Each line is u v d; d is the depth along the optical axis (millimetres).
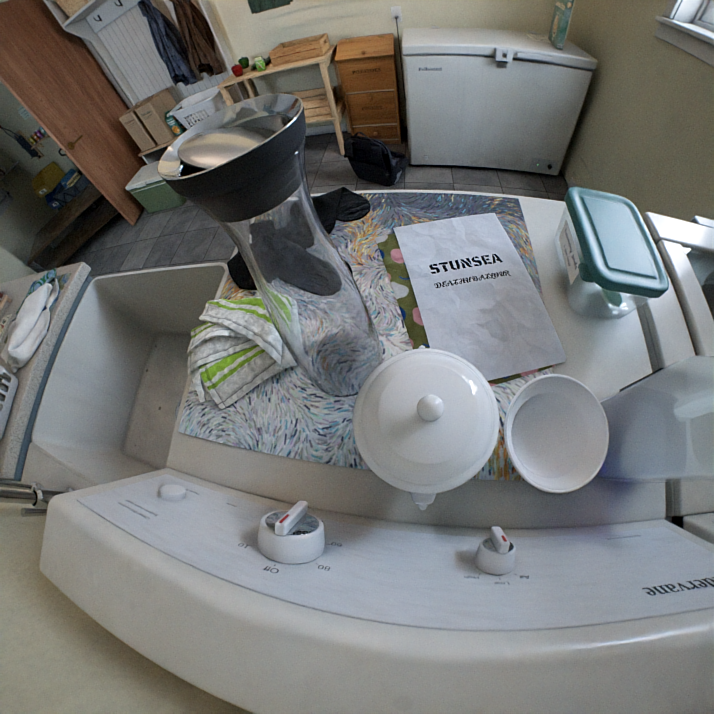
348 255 448
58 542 171
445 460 201
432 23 1304
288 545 198
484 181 1716
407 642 123
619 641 91
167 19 1252
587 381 309
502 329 354
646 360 298
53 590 211
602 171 1180
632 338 314
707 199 559
